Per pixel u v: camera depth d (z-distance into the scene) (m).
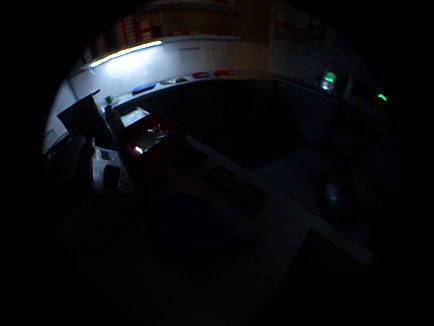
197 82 1.113
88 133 0.319
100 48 0.539
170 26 0.859
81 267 0.109
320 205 1.064
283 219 0.211
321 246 0.159
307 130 1.597
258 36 1.343
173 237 0.090
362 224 0.810
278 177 1.370
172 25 0.859
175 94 1.117
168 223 0.098
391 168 0.715
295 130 1.755
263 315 0.096
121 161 0.253
